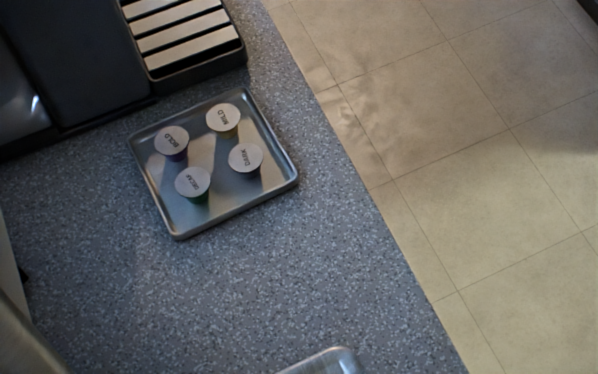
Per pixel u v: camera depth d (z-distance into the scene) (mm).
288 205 995
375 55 2286
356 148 2126
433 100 2200
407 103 2197
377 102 2201
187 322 919
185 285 943
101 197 1008
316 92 2224
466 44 2298
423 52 2287
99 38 958
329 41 2317
